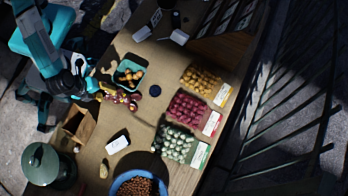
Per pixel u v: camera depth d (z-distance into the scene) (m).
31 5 0.702
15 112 1.843
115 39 1.283
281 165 0.932
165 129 1.102
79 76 0.932
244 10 1.166
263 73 2.026
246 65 1.303
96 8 2.251
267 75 2.023
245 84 2.121
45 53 0.749
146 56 1.265
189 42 1.232
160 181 0.995
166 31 1.326
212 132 1.156
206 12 1.342
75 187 1.017
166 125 1.154
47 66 0.767
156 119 1.159
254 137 1.500
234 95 1.237
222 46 1.143
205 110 1.197
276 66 2.063
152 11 1.364
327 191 0.540
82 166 1.053
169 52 1.284
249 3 1.205
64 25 1.204
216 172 1.719
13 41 1.142
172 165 1.095
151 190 1.010
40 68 0.775
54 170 0.796
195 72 1.205
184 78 1.205
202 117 1.165
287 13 2.124
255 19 1.418
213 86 1.217
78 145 1.083
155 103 1.185
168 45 1.298
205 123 1.175
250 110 1.902
